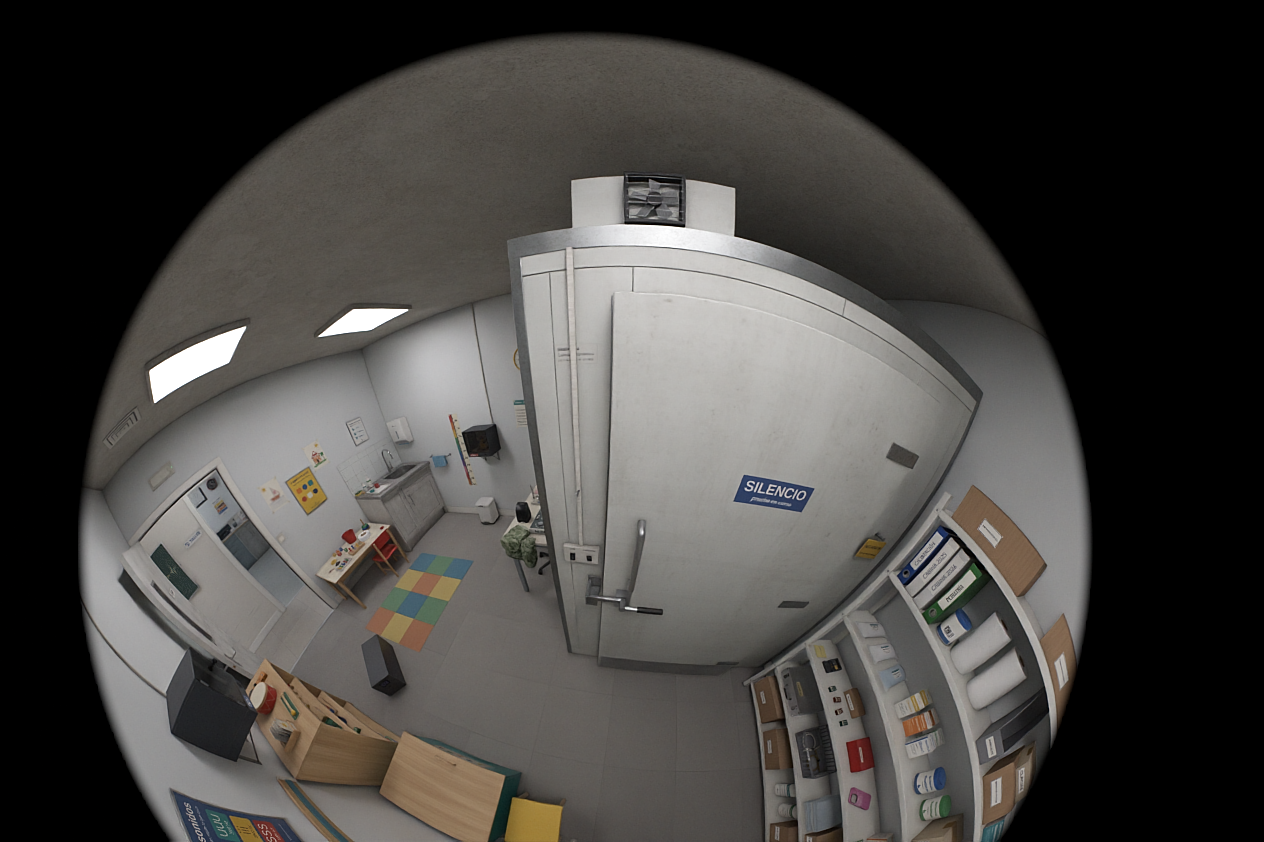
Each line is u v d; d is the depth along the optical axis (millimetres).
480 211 397
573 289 379
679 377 435
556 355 505
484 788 825
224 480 726
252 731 358
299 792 300
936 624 325
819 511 559
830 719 662
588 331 455
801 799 598
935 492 392
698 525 696
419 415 2386
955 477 299
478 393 2158
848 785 416
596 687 1616
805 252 394
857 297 205
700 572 836
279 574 2398
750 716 1329
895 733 331
